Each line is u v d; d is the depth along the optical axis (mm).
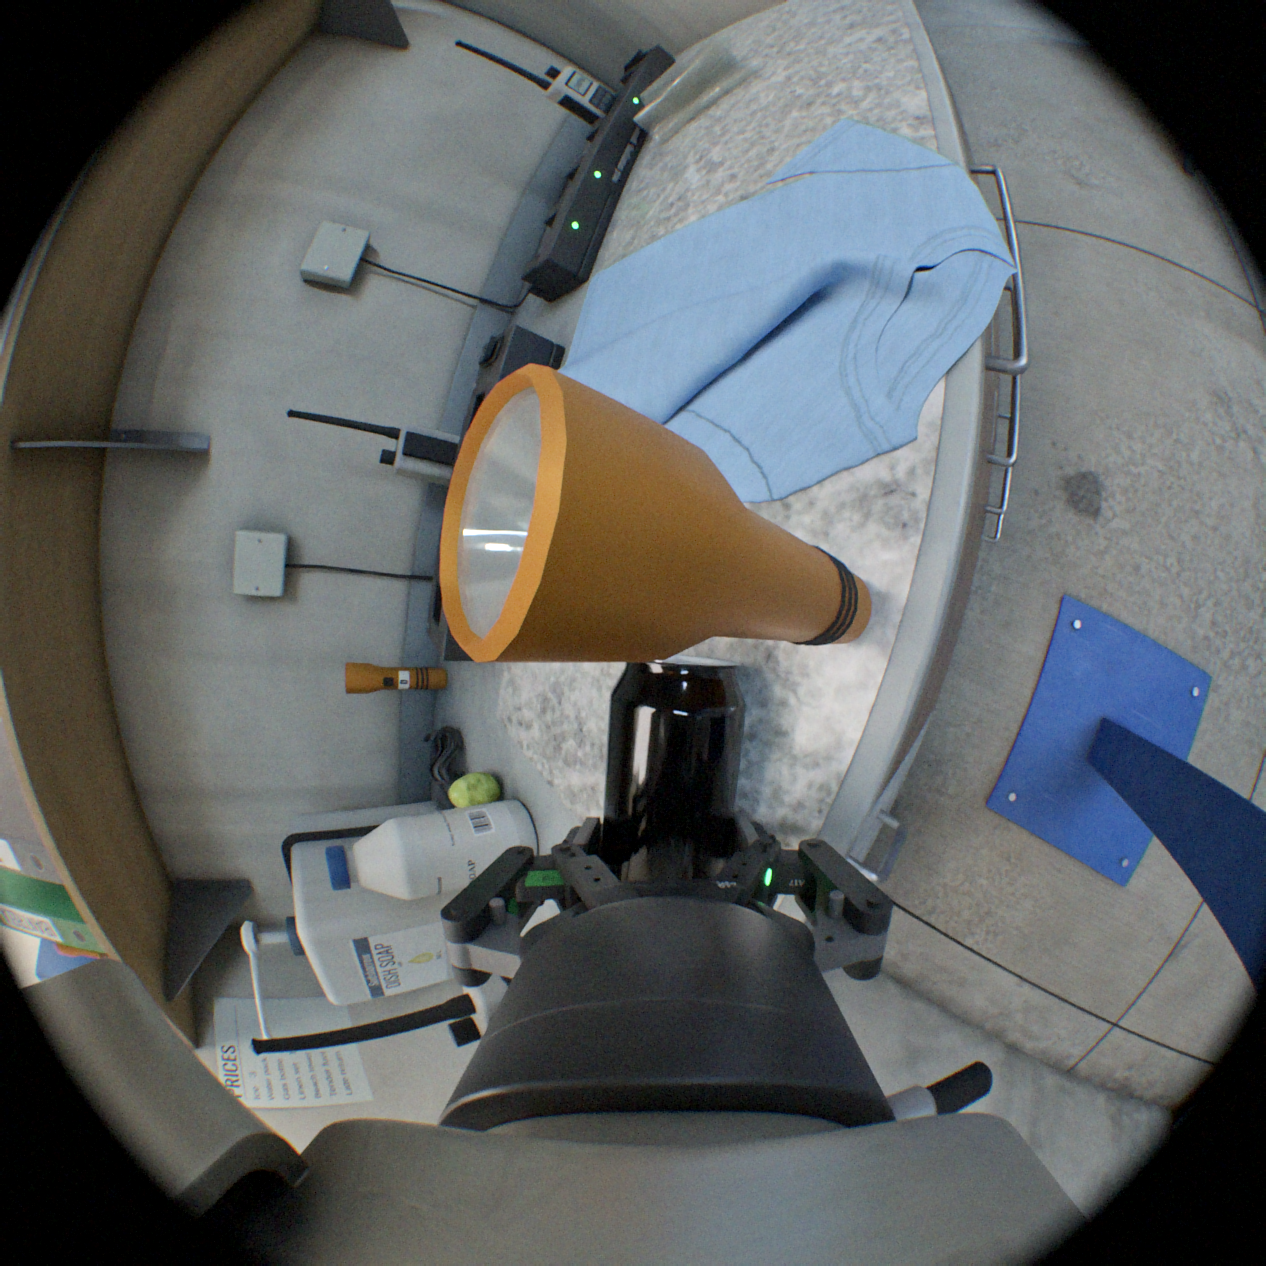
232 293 217
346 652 510
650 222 271
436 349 459
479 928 95
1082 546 518
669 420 243
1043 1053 320
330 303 328
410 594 547
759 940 57
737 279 201
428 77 199
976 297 103
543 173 408
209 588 332
